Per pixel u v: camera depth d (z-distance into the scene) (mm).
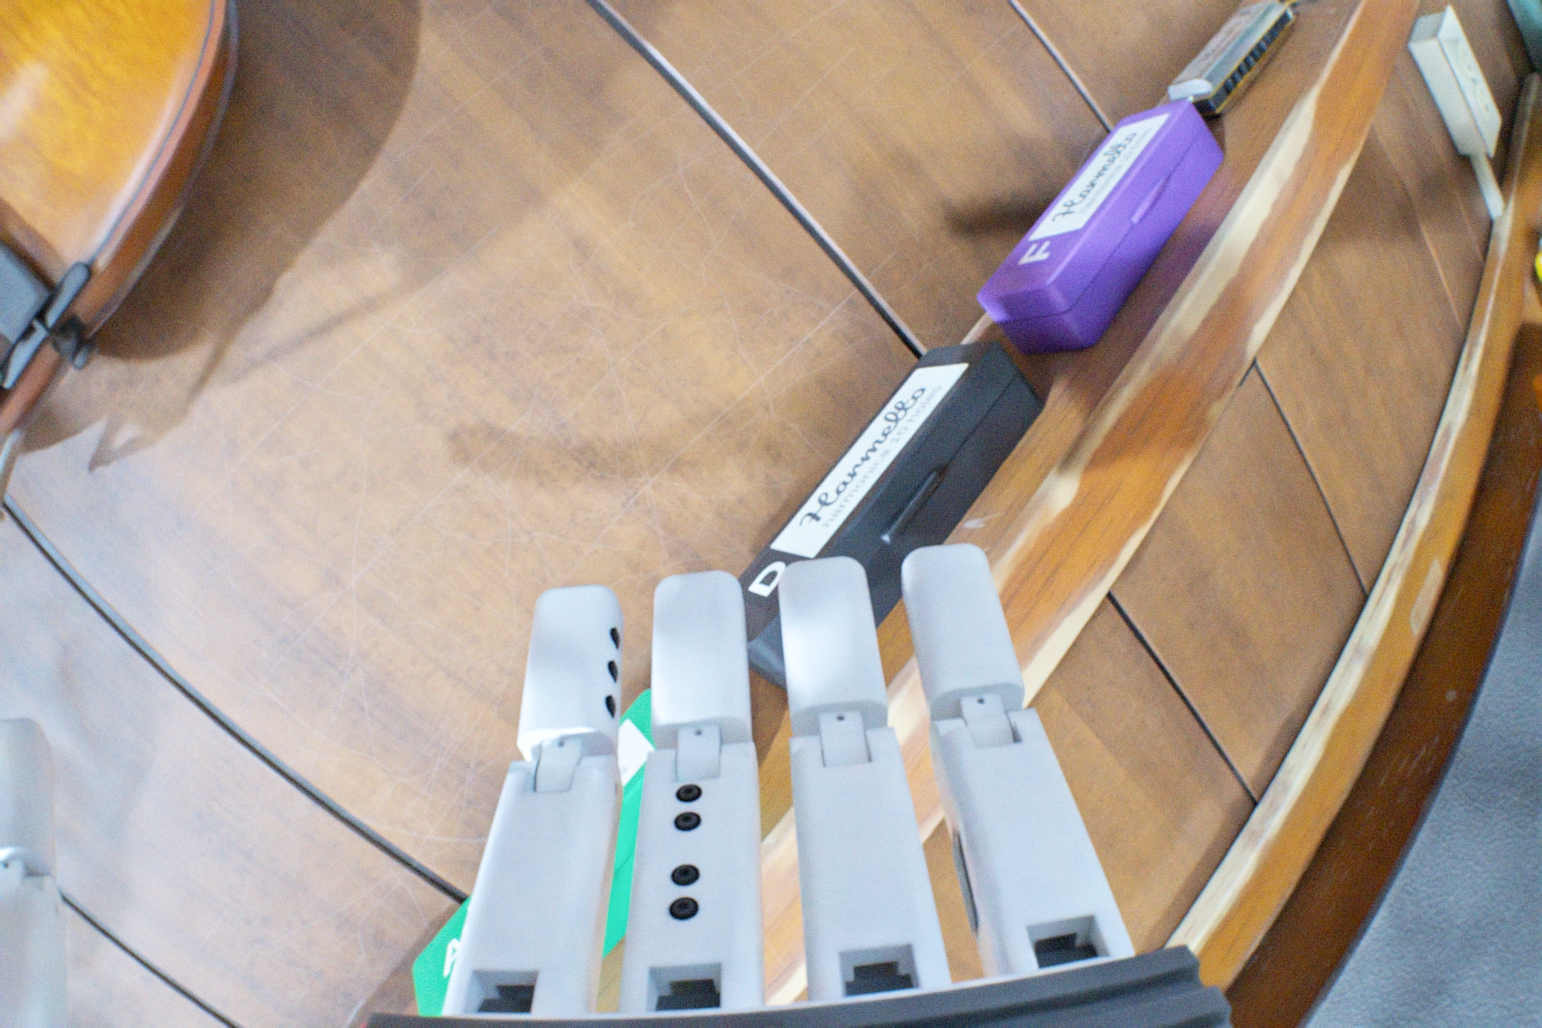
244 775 255
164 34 148
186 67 154
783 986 194
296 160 240
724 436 309
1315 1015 284
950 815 115
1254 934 452
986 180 341
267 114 233
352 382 258
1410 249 492
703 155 294
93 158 146
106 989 233
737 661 135
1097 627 390
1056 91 351
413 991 285
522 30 262
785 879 191
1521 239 565
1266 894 450
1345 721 461
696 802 114
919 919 93
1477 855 270
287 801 262
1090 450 211
